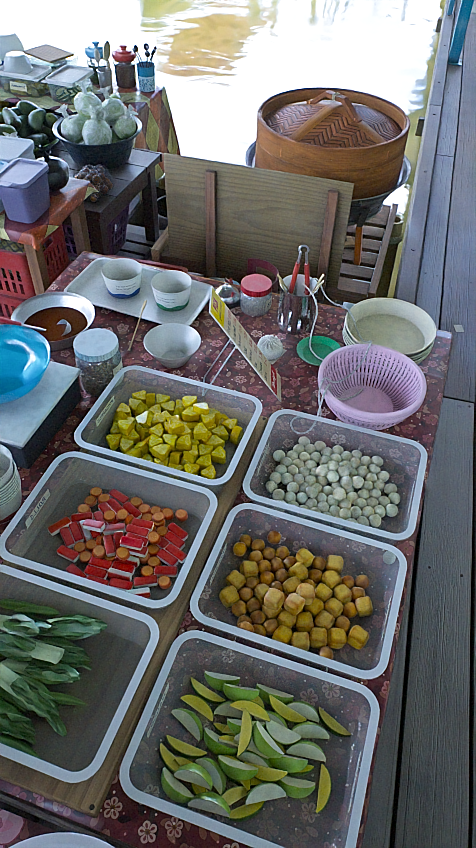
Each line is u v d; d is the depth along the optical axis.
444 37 5.032
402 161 2.368
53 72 2.919
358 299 2.377
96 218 2.366
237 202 2.241
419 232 3.027
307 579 1.282
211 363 1.754
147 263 2.381
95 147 2.439
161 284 1.925
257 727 1.062
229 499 1.407
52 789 1.014
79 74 2.944
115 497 1.380
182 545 1.305
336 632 1.202
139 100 2.983
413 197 3.268
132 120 2.543
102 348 1.571
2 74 2.915
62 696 1.092
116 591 1.172
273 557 1.322
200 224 2.344
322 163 2.174
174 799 1.026
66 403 1.558
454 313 2.691
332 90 2.496
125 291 1.904
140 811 1.024
